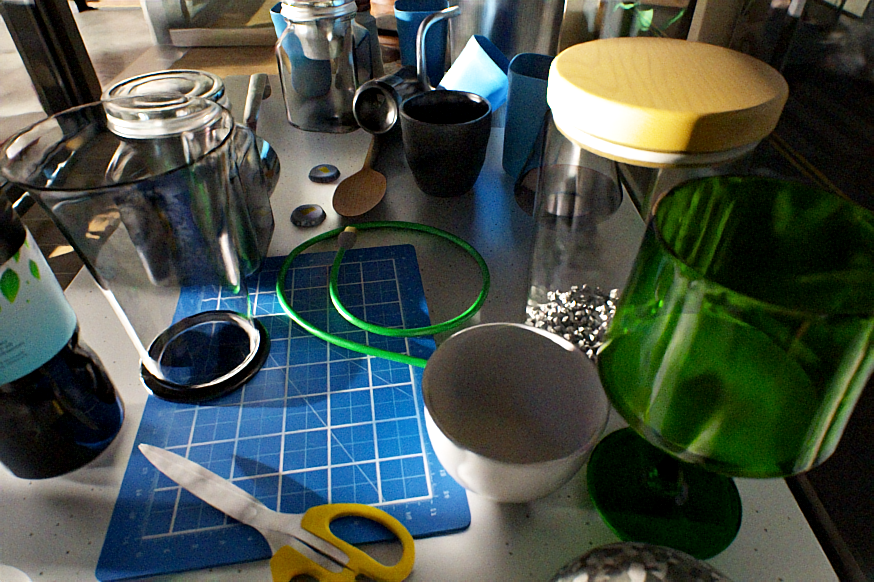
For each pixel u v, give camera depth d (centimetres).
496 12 55.0
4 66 308.8
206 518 27.8
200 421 32.3
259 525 27.0
